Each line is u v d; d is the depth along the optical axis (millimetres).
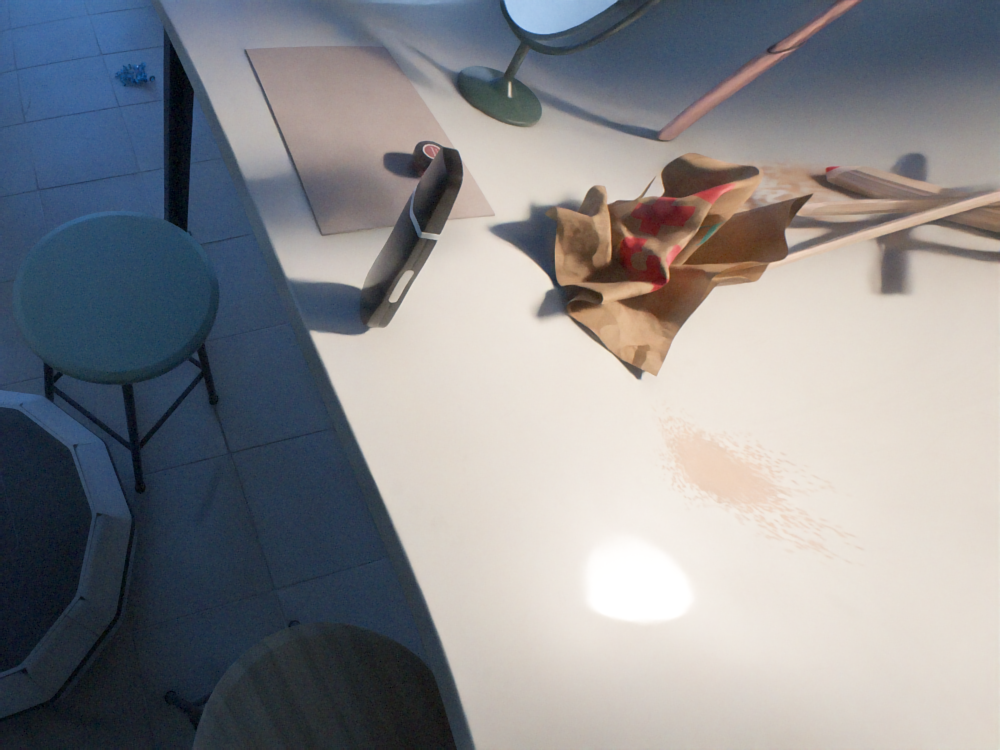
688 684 358
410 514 408
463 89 630
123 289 862
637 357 464
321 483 1207
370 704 616
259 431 1257
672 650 366
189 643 1062
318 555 1140
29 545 888
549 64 686
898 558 405
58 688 853
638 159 603
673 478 423
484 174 570
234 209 1550
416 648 1064
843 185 564
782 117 617
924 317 495
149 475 1205
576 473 424
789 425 448
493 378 460
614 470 426
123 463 1215
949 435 447
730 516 411
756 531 407
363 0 729
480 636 371
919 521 418
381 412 444
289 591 1108
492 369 464
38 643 826
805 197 491
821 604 388
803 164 584
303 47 653
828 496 422
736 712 354
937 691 373
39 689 832
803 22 677
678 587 384
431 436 436
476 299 496
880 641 381
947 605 395
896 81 620
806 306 503
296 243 519
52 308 840
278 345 1359
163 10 696
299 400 1294
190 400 1287
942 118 592
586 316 485
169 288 863
